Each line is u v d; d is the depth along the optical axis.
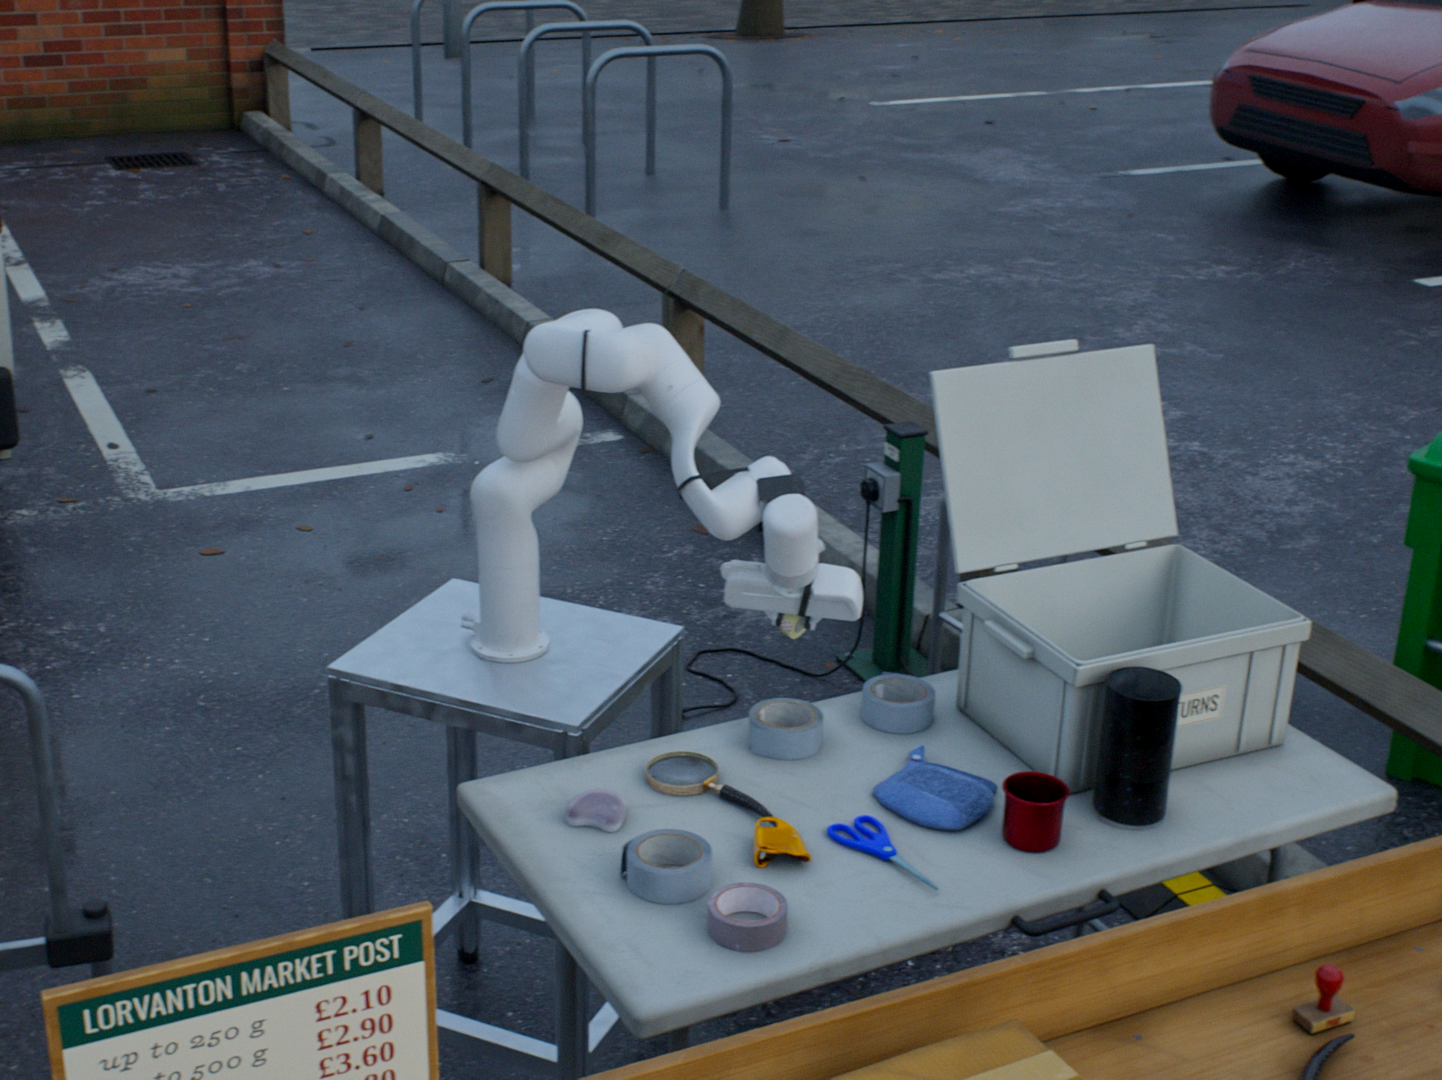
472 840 3.451
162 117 10.947
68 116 10.724
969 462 2.866
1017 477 2.898
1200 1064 1.981
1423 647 4.061
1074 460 2.939
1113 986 2.025
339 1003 1.611
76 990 1.500
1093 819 2.628
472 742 3.386
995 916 2.421
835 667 4.655
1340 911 2.147
